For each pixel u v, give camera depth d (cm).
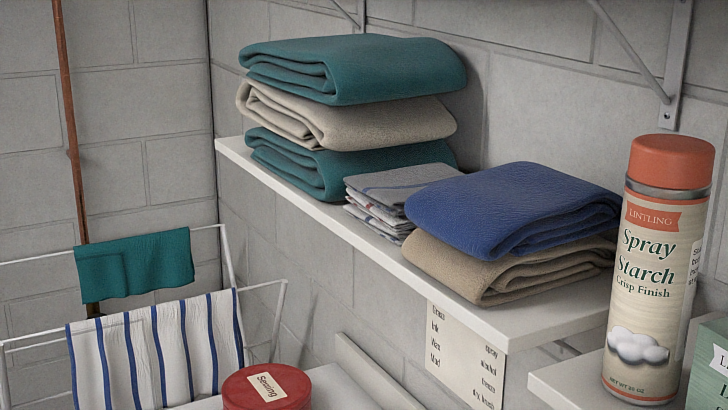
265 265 211.8
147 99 219.5
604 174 99.6
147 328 162.3
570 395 71.5
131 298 234.7
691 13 84.4
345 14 143.2
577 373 75.0
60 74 199.2
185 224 236.0
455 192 88.8
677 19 85.7
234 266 234.8
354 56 109.6
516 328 79.0
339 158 113.0
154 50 216.4
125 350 161.8
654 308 66.4
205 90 226.7
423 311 143.6
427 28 128.2
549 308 83.1
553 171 93.3
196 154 231.2
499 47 114.0
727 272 86.2
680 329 67.4
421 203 89.3
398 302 151.2
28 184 210.9
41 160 210.7
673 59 87.0
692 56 85.7
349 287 169.0
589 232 88.0
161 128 223.8
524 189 89.4
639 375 68.7
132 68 215.1
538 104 108.2
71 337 154.7
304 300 191.9
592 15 97.1
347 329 173.3
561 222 85.3
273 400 150.3
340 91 106.0
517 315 81.6
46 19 201.0
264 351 223.5
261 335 223.6
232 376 158.1
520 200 85.8
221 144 142.8
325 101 109.0
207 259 243.0
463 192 88.5
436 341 140.7
